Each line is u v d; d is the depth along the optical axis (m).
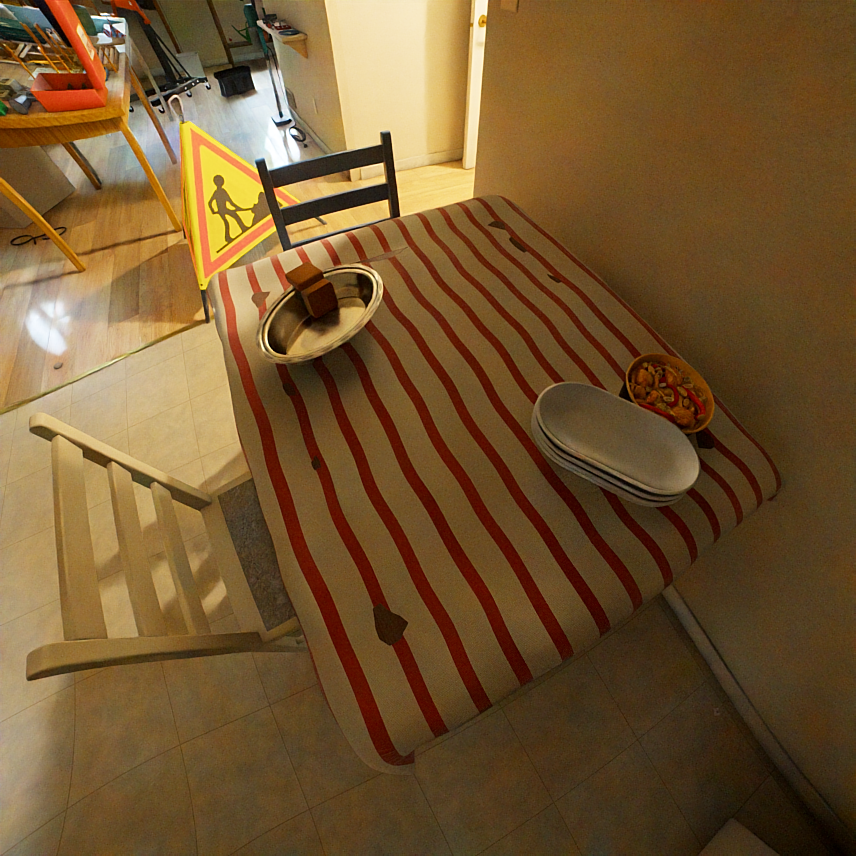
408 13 1.707
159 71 4.527
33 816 0.829
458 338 0.695
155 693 0.970
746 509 0.528
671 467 0.488
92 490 1.292
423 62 1.962
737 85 0.447
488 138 1.027
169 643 0.468
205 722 0.943
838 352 0.480
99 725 0.916
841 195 0.405
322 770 0.902
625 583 0.469
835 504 0.560
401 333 0.698
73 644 0.336
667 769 0.899
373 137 2.247
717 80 0.464
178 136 3.148
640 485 0.454
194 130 1.391
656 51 0.514
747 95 0.443
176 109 3.650
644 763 0.910
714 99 0.479
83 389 1.537
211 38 4.520
